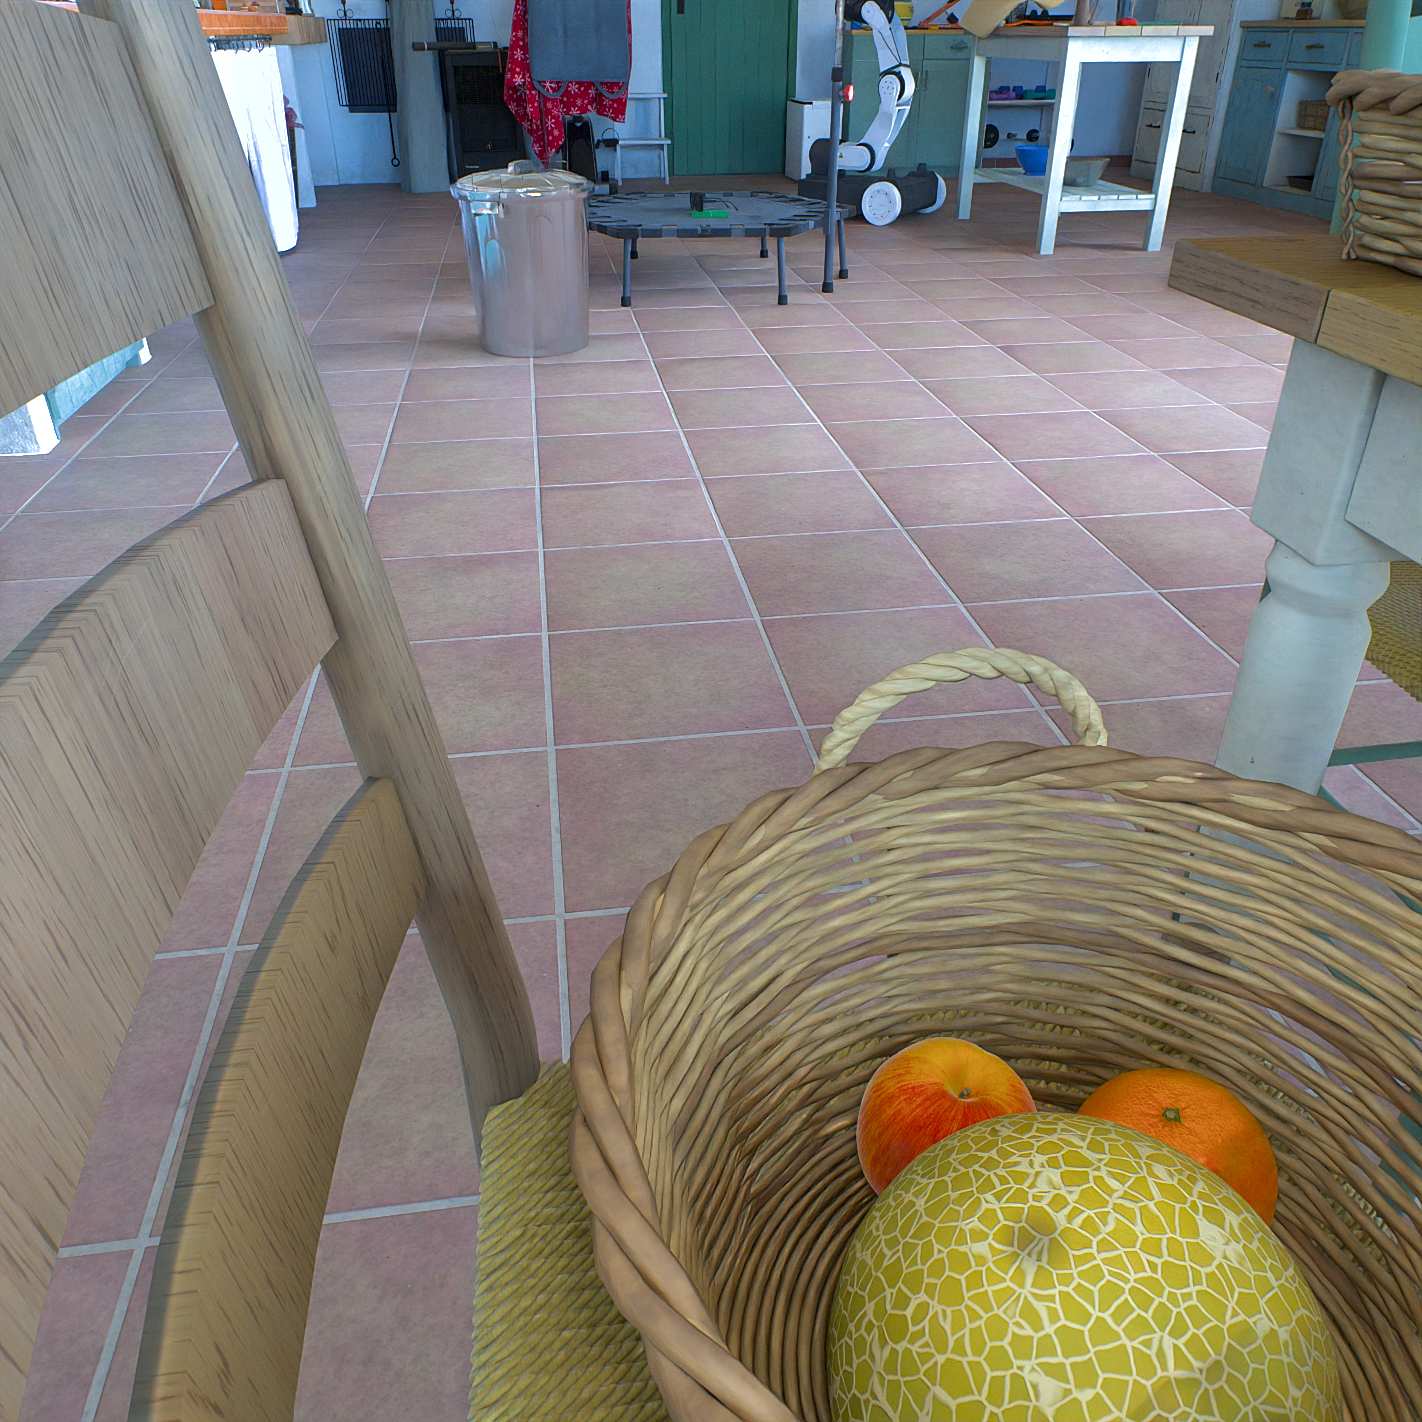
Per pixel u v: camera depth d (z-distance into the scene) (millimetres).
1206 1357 284
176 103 319
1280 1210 461
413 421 2955
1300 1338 300
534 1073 535
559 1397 413
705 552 2214
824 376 3318
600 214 4335
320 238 5514
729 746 1619
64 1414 843
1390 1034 416
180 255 328
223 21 4698
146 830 272
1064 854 468
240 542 343
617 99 6575
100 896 246
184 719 300
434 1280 931
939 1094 434
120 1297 921
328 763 1586
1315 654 712
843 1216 466
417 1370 869
